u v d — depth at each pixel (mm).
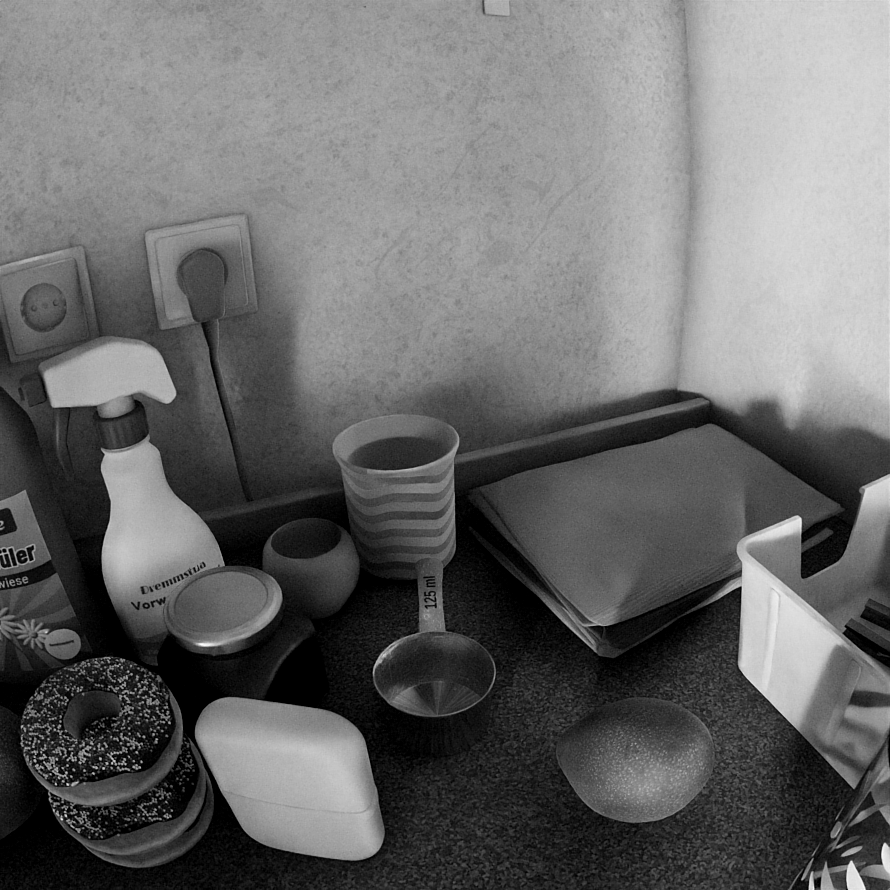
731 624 417
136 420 355
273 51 432
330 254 520
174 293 476
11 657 362
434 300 571
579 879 262
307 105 461
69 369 321
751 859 253
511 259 581
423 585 418
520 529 471
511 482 528
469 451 650
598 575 415
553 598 432
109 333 477
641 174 593
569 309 626
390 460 521
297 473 590
